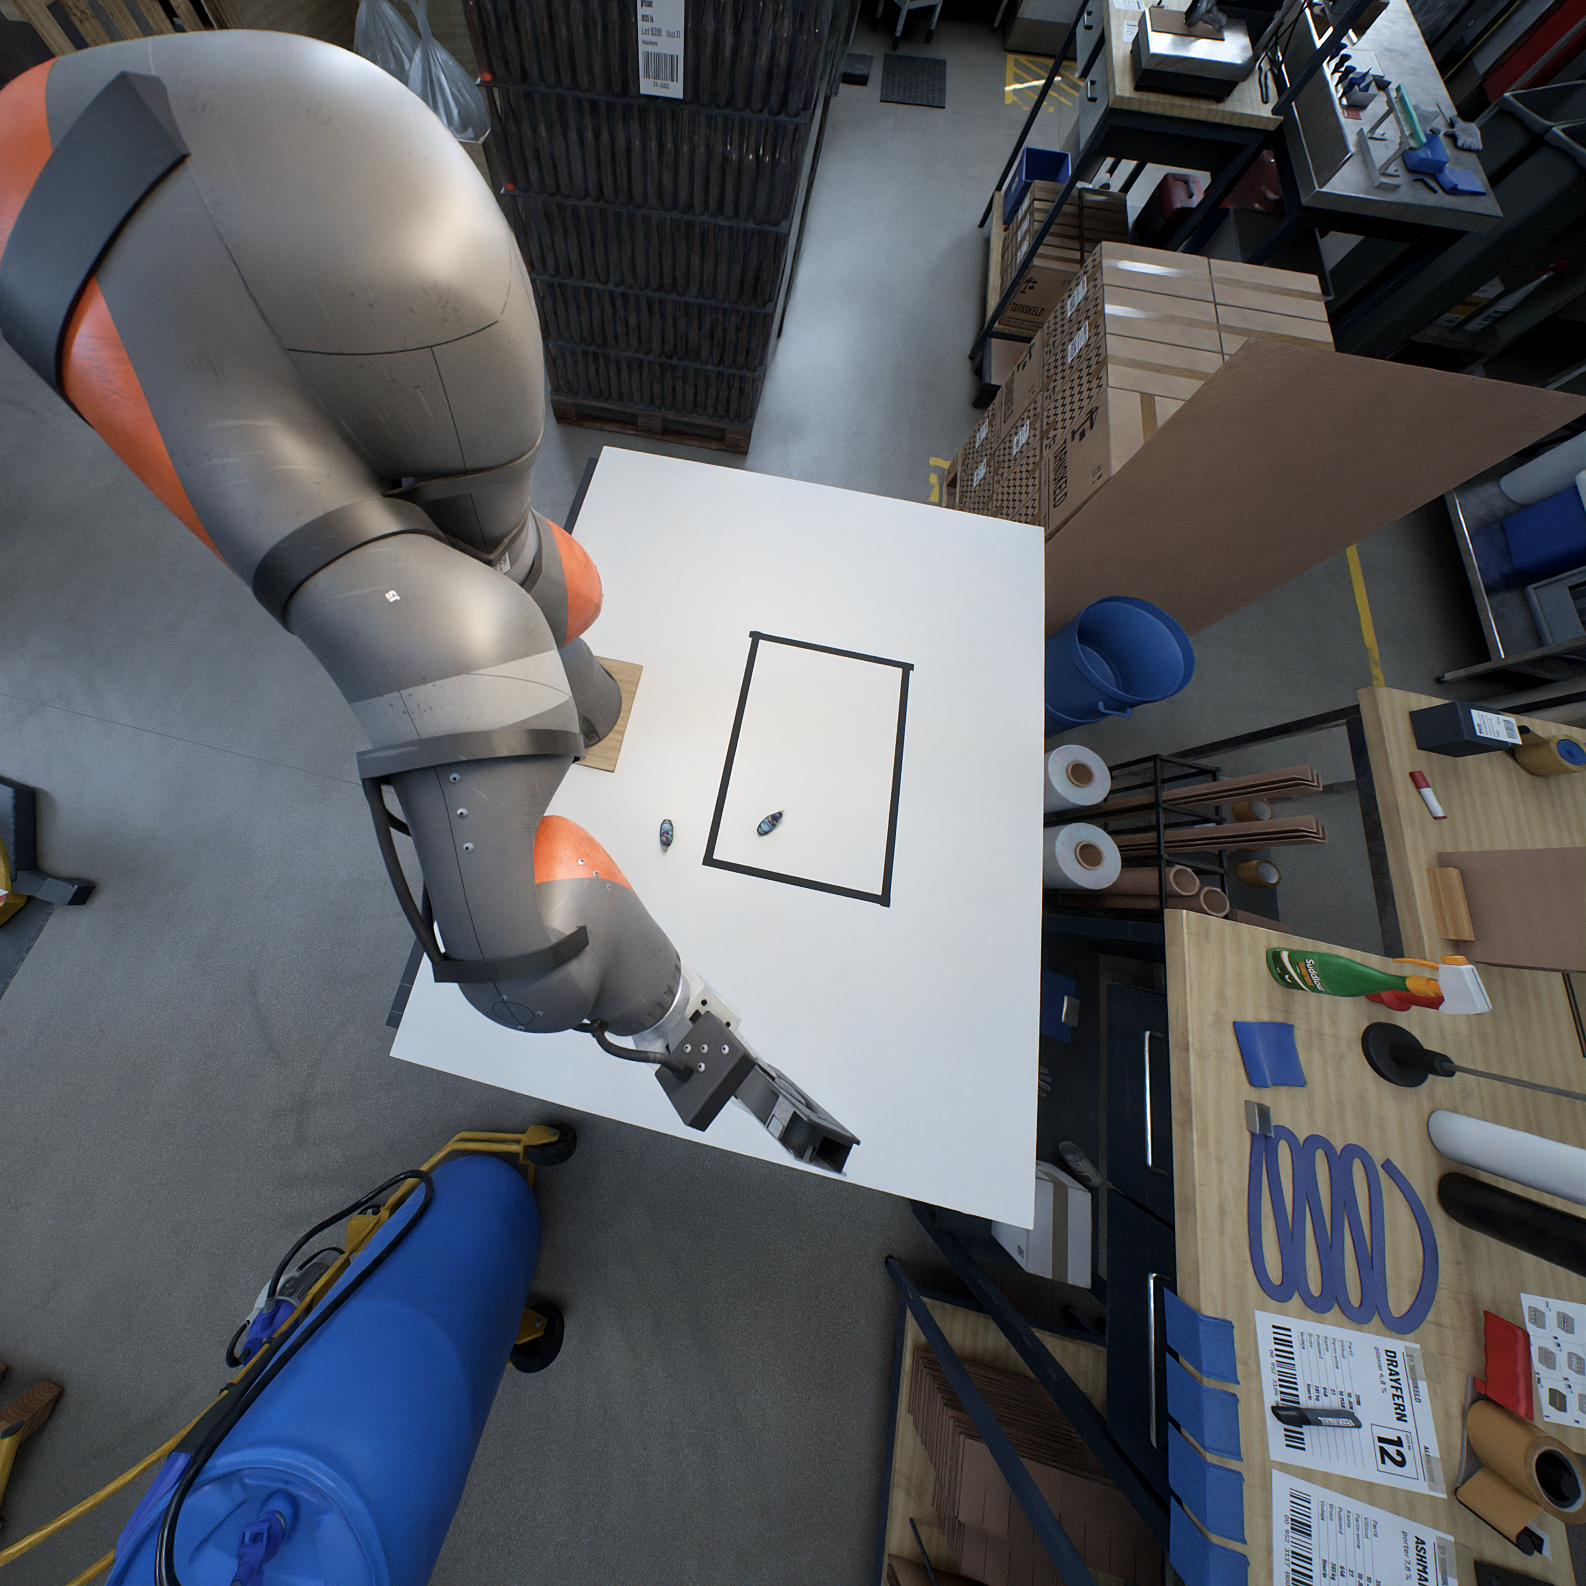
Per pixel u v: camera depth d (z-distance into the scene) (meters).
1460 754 1.059
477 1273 1.050
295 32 2.005
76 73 0.132
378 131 0.148
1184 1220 0.754
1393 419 0.951
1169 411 1.247
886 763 0.939
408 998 0.825
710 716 0.968
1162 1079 0.859
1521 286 2.356
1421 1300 0.703
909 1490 1.178
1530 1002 0.929
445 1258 1.037
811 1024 0.810
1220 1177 0.752
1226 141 1.691
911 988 0.825
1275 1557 0.627
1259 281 1.398
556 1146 1.418
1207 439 1.062
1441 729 1.050
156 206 0.139
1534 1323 0.787
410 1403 0.781
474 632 0.216
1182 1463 0.677
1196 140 1.755
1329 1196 0.743
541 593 0.476
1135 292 1.382
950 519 1.107
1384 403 0.933
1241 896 1.546
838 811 0.913
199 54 0.134
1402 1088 0.785
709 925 0.856
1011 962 0.836
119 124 0.130
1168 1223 0.841
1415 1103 0.779
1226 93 1.616
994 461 1.831
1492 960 0.905
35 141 0.135
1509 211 1.765
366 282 0.160
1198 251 2.234
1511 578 1.922
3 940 1.704
